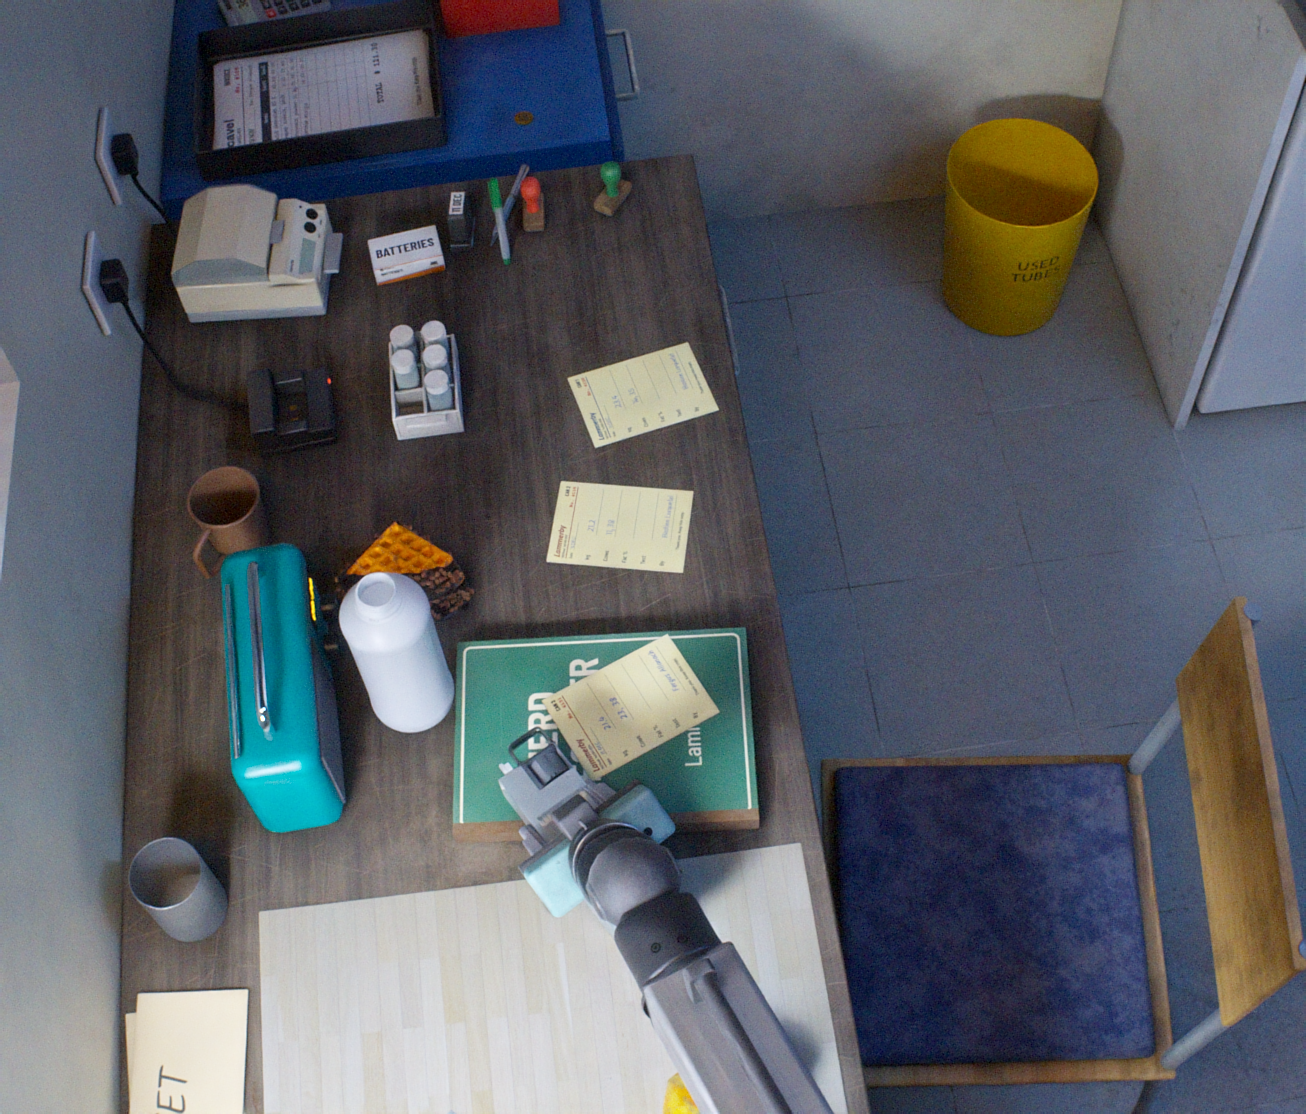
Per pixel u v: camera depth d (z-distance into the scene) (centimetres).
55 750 153.0
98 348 183.6
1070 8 275.1
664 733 170.5
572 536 185.7
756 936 161.4
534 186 205.0
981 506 275.1
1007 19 275.8
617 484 189.2
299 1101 154.4
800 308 297.9
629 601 181.3
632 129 287.6
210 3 239.9
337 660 178.9
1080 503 274.7
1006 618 264.1
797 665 261.3
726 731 170.5
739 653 175.1
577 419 194.0
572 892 143.9
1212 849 172.0
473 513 187.9
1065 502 274.9
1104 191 300.0
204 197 199.9
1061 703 256.1
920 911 191.2
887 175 304.7
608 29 268.1
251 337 202.4
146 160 214.8
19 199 160.7
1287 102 217.7
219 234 196.3
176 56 234.1
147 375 200.1
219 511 185.2
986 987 186.2
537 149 221.1
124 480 188.2
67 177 178.1
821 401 287.2
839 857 195.6
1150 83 267.6
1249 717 165.1
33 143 166.9
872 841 195.9
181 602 183.4
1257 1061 225.9
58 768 153.1
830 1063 154.6
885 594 267.2
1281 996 230.5
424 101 225.4
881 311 296.9
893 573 269.1
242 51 232.6
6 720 141.2
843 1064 154.6
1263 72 222.5
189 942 163.1
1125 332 292.8
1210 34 239.0
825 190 306.2
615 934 130.5
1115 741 252.4
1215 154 244.8
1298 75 213.5
